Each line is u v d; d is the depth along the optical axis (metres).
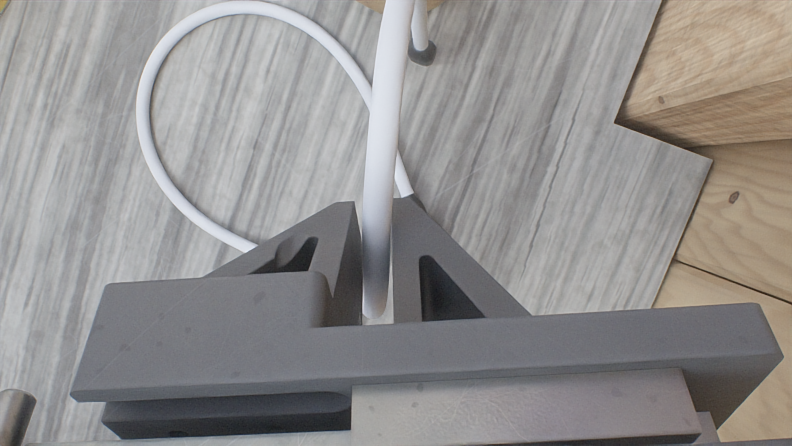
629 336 0.072
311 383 0.073
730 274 0.233
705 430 0.072
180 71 0.287
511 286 0.287
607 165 0.278
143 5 0.284
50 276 0.302
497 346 0.073
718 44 0.199
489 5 0.274
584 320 0.074
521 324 0.075
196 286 0.082
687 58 0.223
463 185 0.284
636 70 0.285
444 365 0.072
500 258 0.286
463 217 0.285
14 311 0.306
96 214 0.297
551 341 0.073
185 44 0.285
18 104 0.294
